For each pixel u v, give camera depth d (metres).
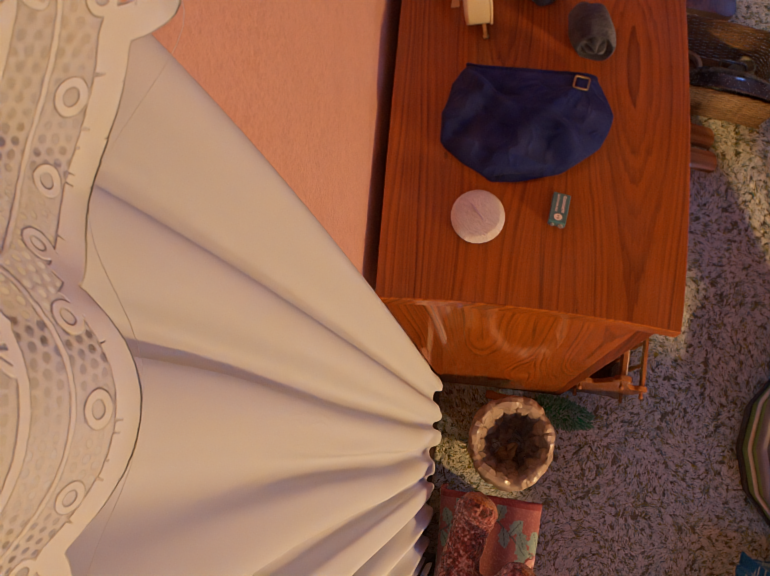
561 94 0.495
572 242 0.599
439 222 0.632
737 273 1.414
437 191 0.620
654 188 0.549
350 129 0.522
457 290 0.653
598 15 0.445
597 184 0.567
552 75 0.508
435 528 1.920
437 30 0.544
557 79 0.506
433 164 0.610
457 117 0.552
